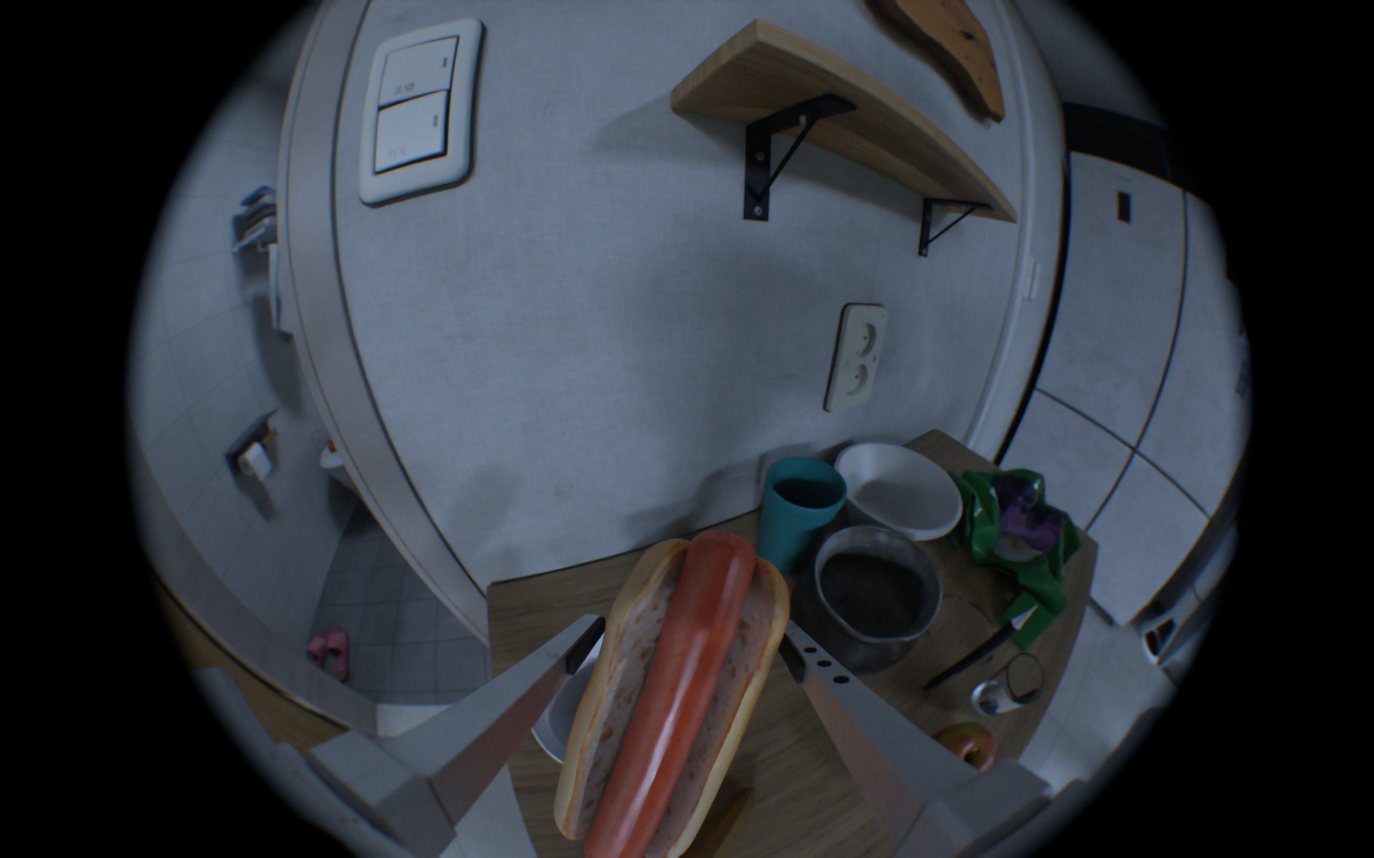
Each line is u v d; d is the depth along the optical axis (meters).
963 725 0.101
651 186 0.177
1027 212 0.383
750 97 0.129
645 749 0.054
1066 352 0.765
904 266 0.303
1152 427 0.374
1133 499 0.451
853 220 0.248
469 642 0.783
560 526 0.273
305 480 0.828
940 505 0.298
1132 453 0.494
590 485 0.266
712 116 0.165
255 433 0.529
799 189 0.215
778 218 0.221
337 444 0.150
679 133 0.165
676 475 0.301
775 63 0.089
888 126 0.129
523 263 0.170
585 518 0.280
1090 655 0.373
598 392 0.231
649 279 0.208
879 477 0.374
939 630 0.210
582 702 0.067
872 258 0.278
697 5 0.109
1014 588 0.221
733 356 0.265
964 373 0.512
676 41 0.125
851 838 0.068
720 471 0.323
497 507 0.237
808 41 0.076
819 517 0.244
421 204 0.124
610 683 0.067
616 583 0.285
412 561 0.216
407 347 0.158
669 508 0.318
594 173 0.160
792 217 0.225
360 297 0.129
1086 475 0.707
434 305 0.156
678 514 0.328
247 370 0.489
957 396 0.540
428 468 0.197
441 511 0.216
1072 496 0.773
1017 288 0.477
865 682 0.185
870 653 0.164
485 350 0.183
